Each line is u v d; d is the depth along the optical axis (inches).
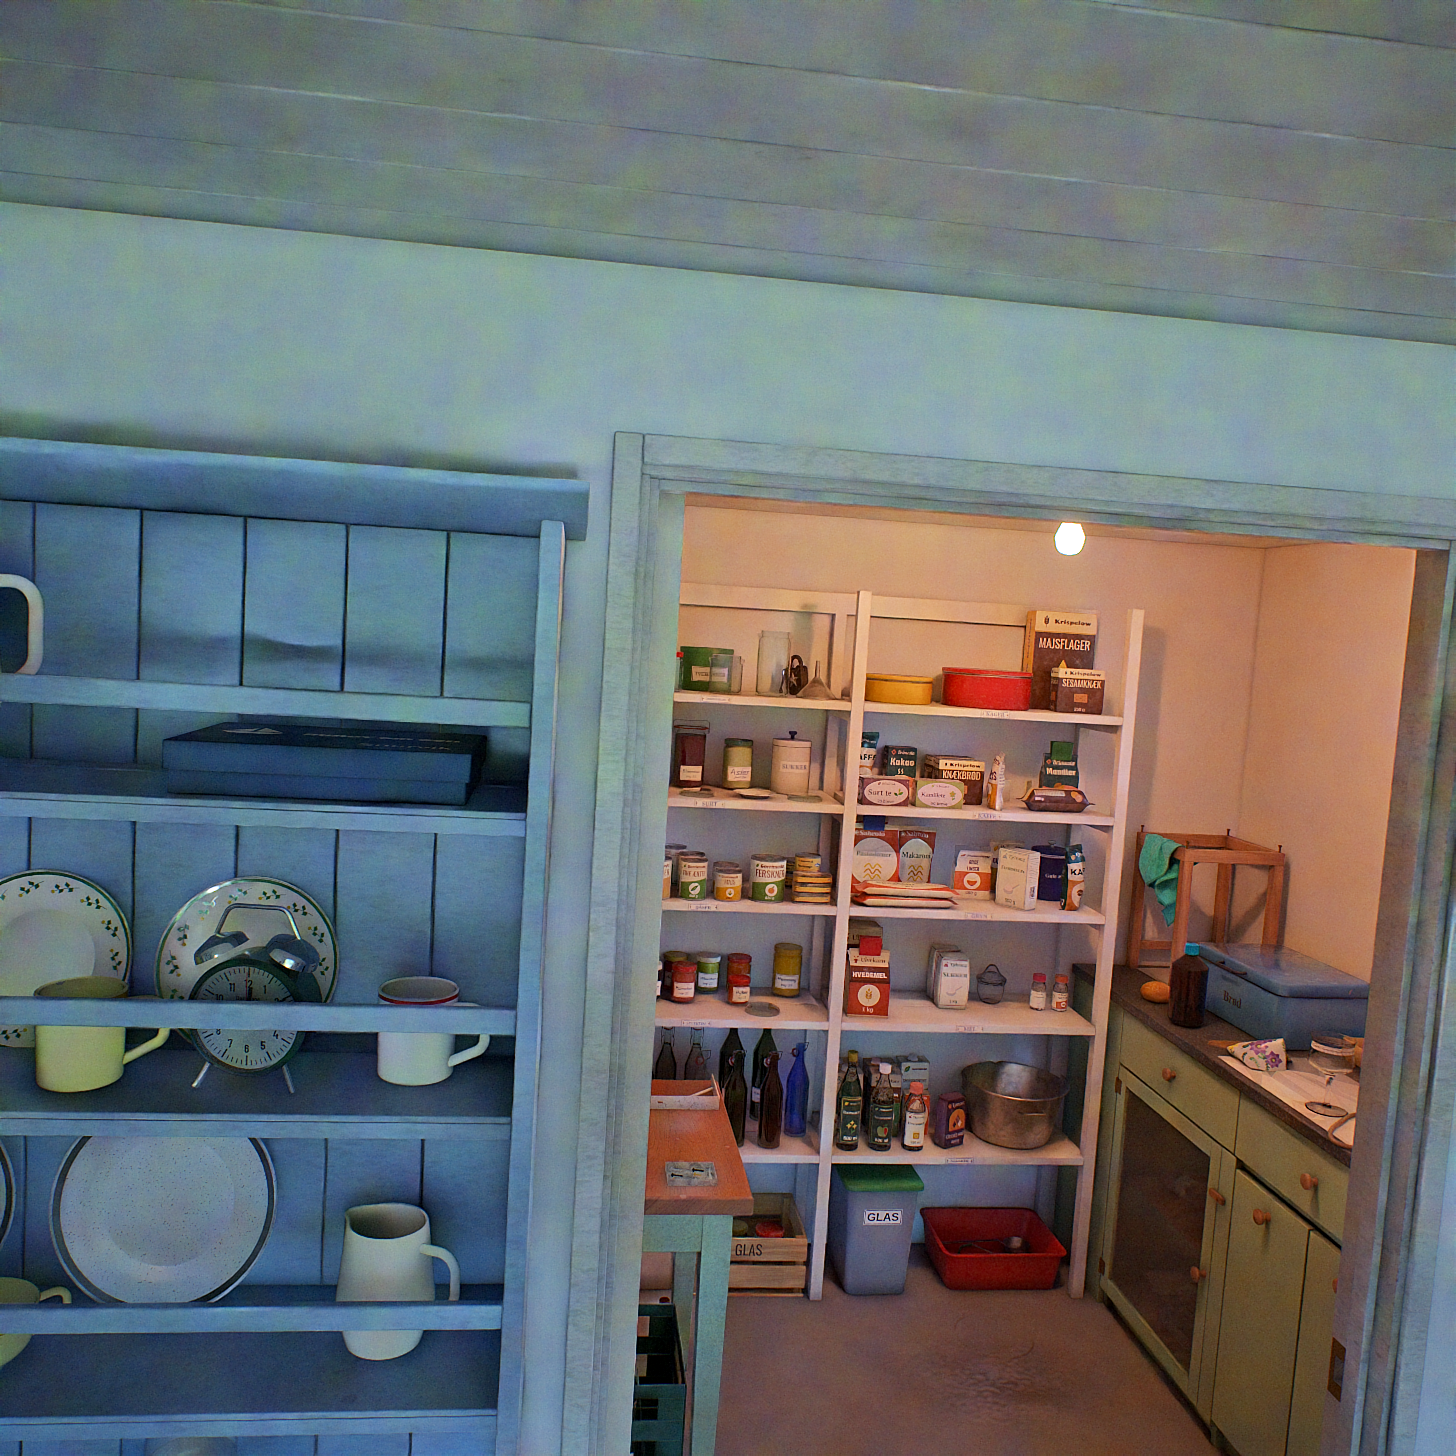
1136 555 144.55
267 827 46.64
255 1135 39.65
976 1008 140.26
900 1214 135.50
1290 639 140.19
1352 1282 57.84
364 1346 43.48
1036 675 139.00
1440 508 51.25
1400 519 51.08
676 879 136.83
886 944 145.14
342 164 38.22
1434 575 54.13
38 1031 40.27
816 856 135.97
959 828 144.94
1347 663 129.63
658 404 47.45
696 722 140.01
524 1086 40.42
